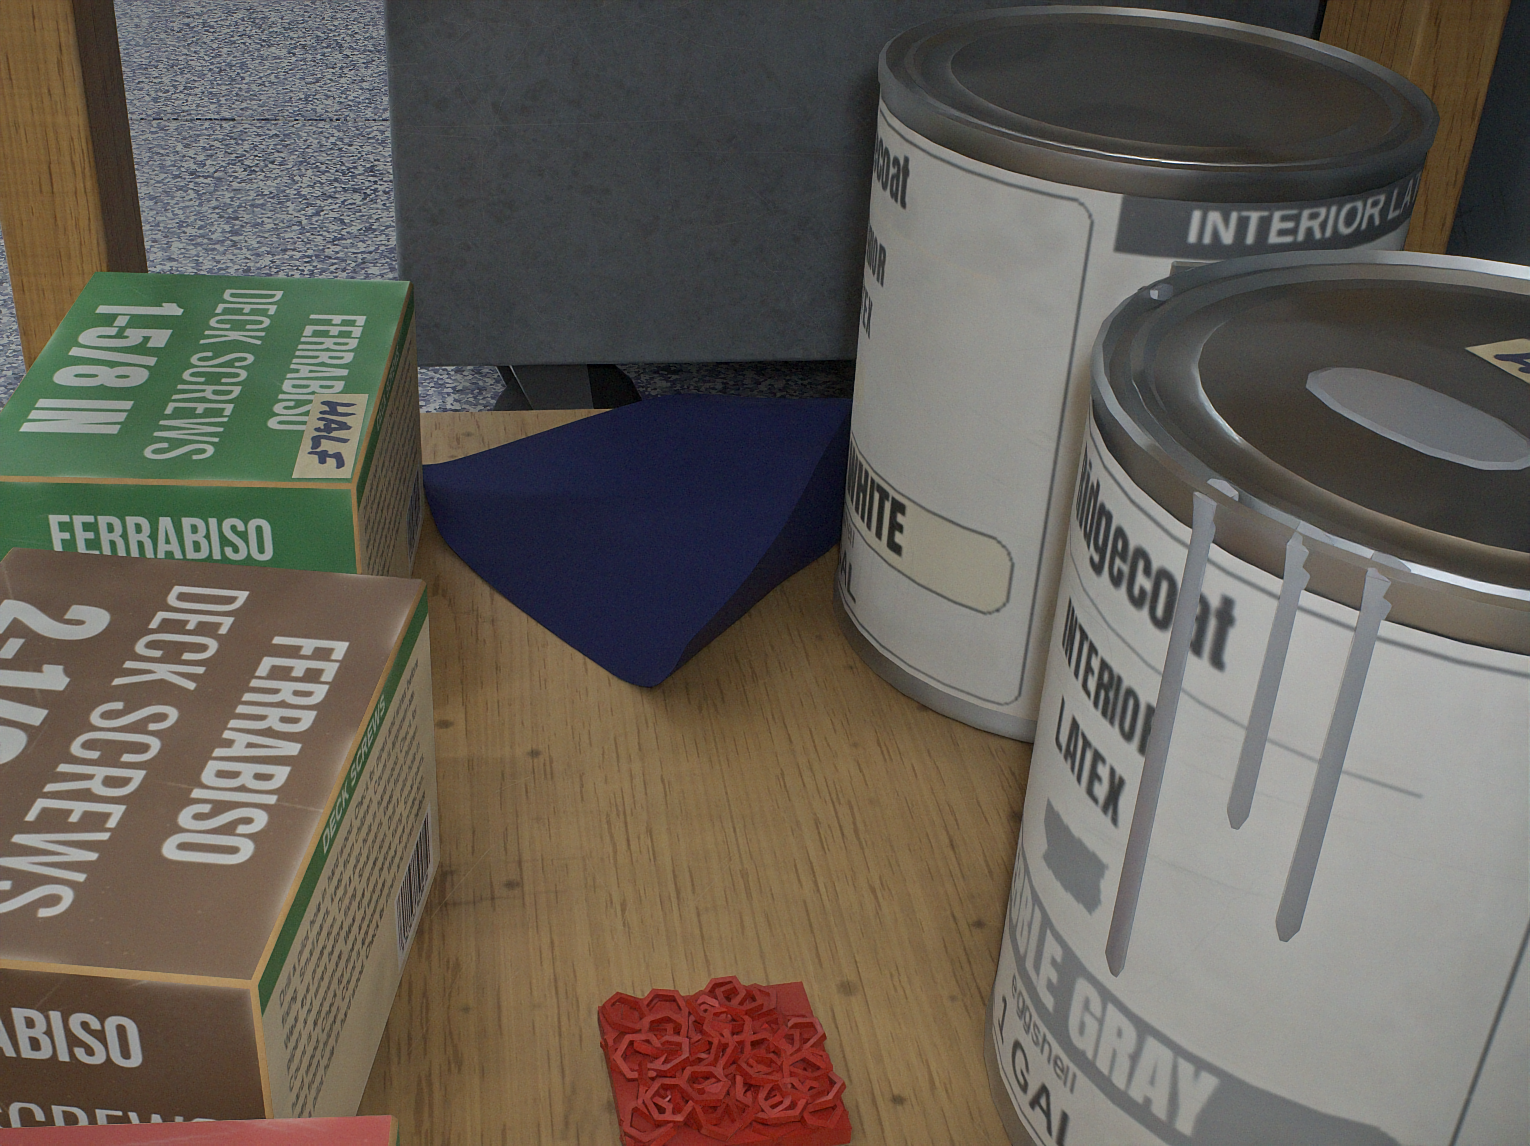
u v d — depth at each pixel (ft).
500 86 2.931
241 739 1.366
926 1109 1.504
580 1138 1.459
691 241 3.117
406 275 3.071
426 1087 1.495
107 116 2.383
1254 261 1.427
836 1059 1.545
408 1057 1.522
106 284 2.064
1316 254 1.444
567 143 2.996
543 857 1.745
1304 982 1.176
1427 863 1.099
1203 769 1.164
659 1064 1.478
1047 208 1.661
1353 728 1.078
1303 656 1.080
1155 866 1.225
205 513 1.710
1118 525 1.192
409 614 1.525
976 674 1.930
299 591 1.543
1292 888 1.144
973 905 1.720
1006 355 1.749
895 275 1.833
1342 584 1.043
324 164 5.257
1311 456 1.147
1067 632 1.302
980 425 1.798
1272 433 1.172
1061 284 1.689
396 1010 1.566
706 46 2.948
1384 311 1.356
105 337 1.946
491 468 2.391
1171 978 1.246
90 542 1.720
